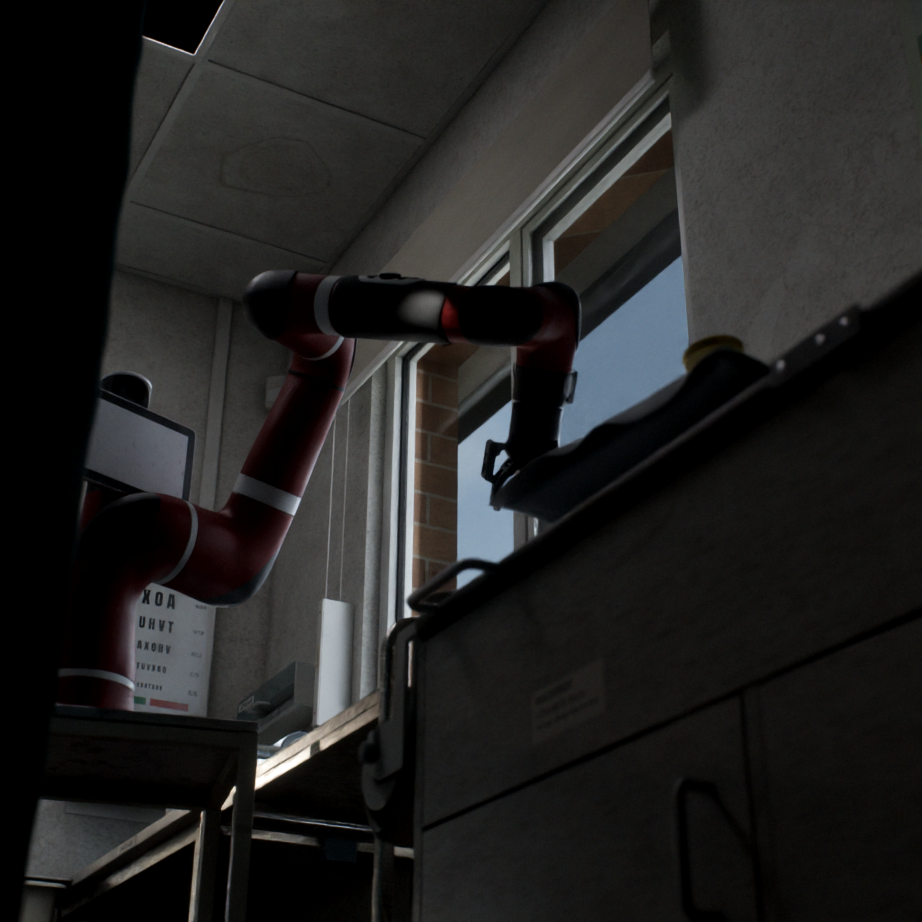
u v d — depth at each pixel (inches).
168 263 159.25
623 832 46.14
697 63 99.49
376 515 134.48
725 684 43.25
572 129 107.52
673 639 46.12
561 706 51.16
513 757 53.35
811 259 83.12
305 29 127.47
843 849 37.38
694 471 47.21
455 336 79.37
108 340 155.52
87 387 43.51
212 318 163.25
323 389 90.23
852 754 37.87
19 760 37.41
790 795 39.62
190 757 81.92
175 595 144.94
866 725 37.66
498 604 57.09
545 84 113.55
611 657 49.06
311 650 138.64
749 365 50.44
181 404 156.70
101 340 44.75
